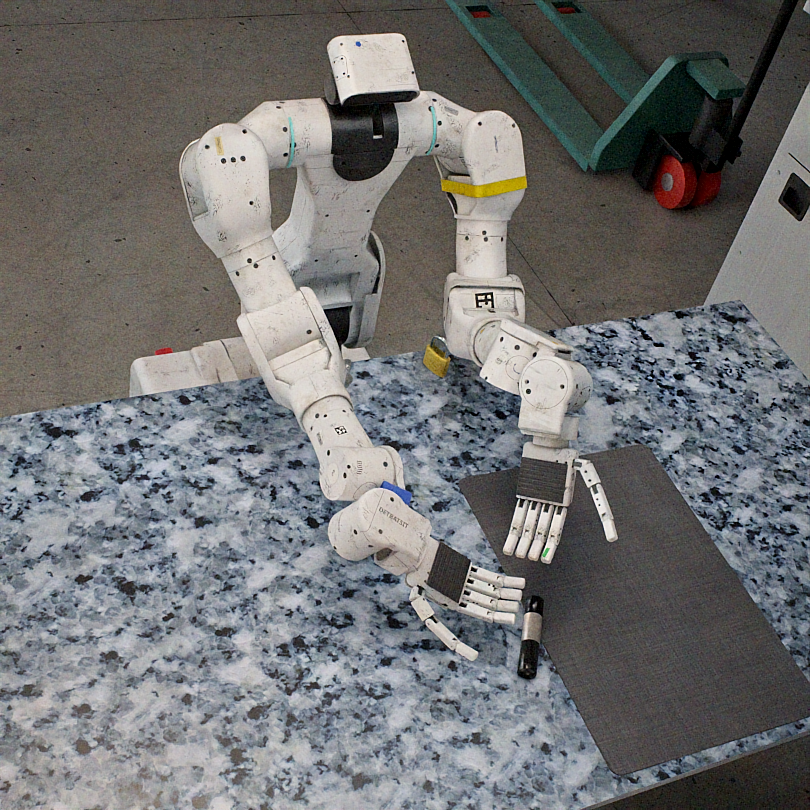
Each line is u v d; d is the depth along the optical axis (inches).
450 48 176.82
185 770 60.73
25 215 133.25
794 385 90.78
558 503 67.15
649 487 80.41
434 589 65.66
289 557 71.20
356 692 65.59
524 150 160.85
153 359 100.05
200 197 72.53
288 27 172.71
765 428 86.76
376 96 69.61
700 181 155.05
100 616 66.14
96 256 130.54
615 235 150.68
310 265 80.56
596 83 177.18
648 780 64.96
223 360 101.55
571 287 141.59
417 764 63.21
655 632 71.96
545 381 65.79
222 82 159.43
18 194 135.59
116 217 135.81
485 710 66.22
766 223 118.86
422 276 138.11
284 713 63.94
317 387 68.39
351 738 63.60
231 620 67.43
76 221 134.08
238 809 59.78
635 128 153.07
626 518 78.06
